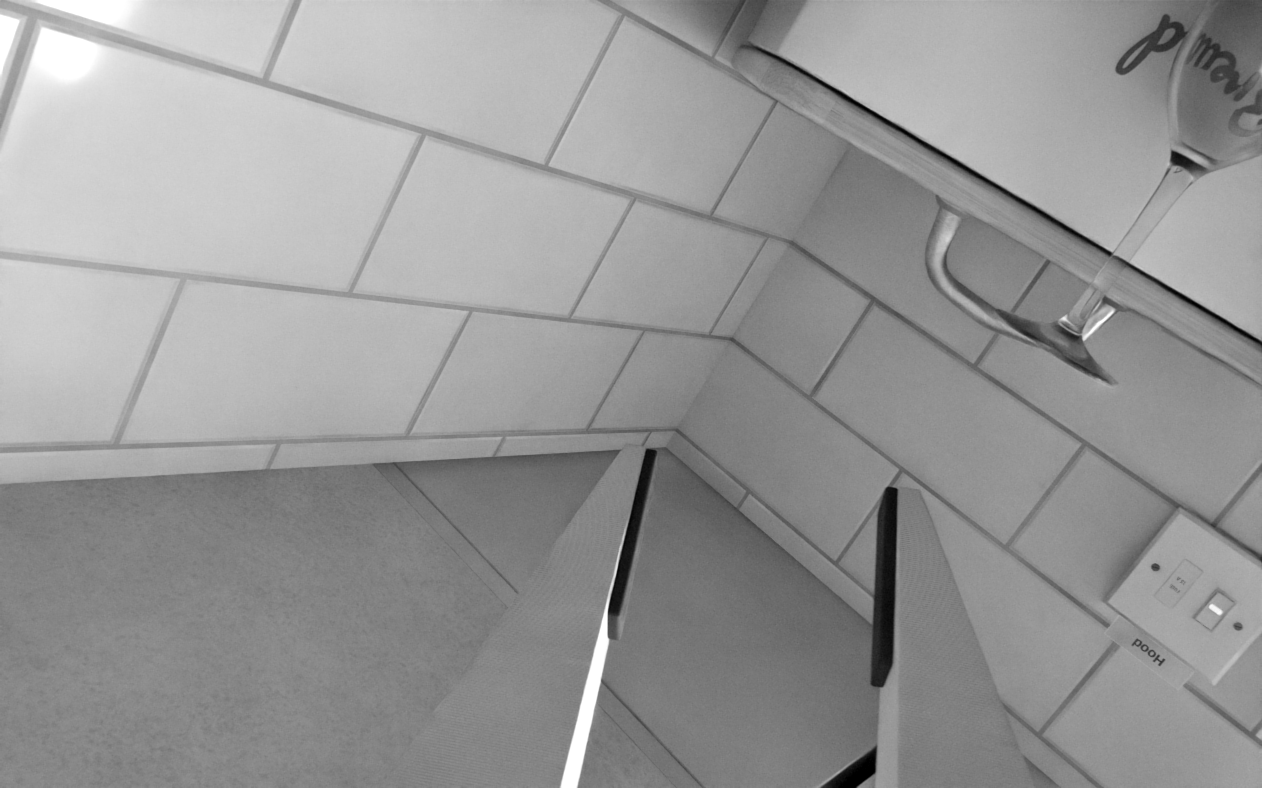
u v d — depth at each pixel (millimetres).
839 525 897
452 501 703
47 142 422
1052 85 467
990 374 829
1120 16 456
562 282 722
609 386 851
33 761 386
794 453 920
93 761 399
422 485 701
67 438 513
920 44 462
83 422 514
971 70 465
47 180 431
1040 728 806
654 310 830
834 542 899
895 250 872
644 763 567
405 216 583
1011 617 818
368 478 674
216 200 492
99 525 511
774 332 932
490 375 727
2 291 445
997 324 555
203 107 460
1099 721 783
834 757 670
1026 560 813
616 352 827
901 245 869
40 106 411
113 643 453
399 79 525
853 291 892
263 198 510
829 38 466
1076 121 472
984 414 831
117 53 420
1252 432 731
